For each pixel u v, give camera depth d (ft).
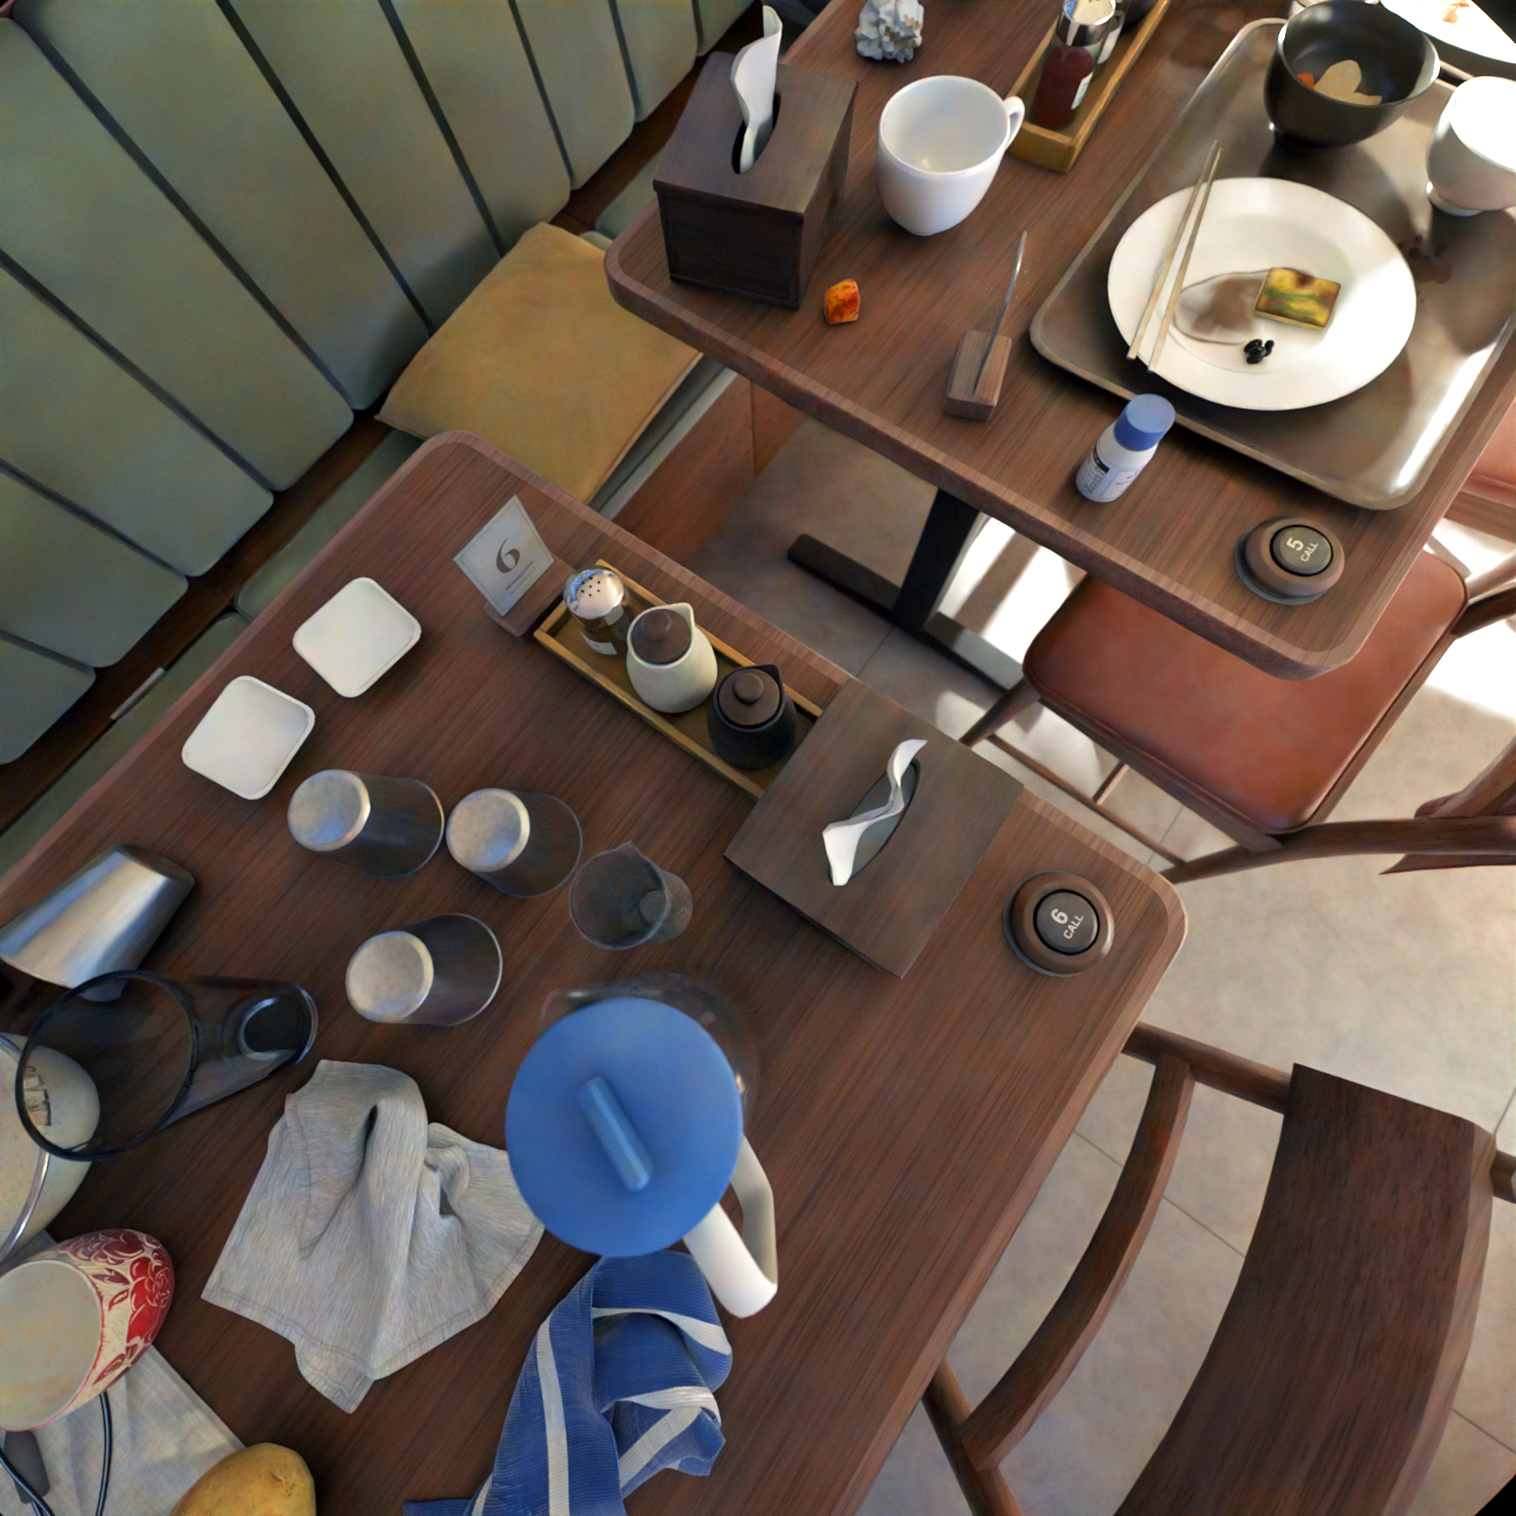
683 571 1.751
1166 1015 3.646
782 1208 1.392
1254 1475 1.238
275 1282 1.401
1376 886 3.755
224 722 1.668
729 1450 1.301
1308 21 1.870
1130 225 1.917
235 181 2.215
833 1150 1.414
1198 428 1.714
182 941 1.583
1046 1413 3.258
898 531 4.413
